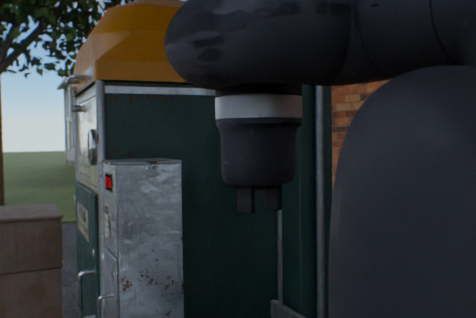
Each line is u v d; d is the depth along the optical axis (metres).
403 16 0.303
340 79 0.363
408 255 0.196
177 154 1.381
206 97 1.408
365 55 0.336
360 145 0.216
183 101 1.383
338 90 5.465
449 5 0.281
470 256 0.186
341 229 0.224
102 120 1.291
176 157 1.380
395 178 0.200
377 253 0.205
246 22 0.342
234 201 1.450
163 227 1.181
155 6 1.391
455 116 0.195
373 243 0.206
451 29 0.286
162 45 1.347
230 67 0.366
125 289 1.151
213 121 1.418
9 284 2.129
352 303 0.216
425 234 0.192
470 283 0.186
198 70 0.395
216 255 1.433
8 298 2.130
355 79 0.362
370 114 0.216
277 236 1.503
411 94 0.205
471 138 0.191
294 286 1.214
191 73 0.405
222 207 1.436
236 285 1.460
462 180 0.188
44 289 2.184
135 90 1.328
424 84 0.206
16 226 2.128
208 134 1.414
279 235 1.500
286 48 0.330
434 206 0.191
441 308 0.190
